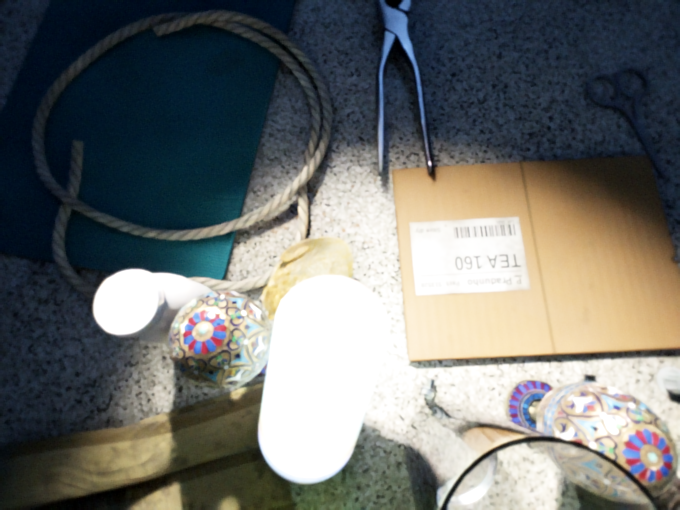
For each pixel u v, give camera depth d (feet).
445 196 0.996
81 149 1.045
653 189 0.986
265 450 0.724
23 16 1.200
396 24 1.068
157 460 0.839
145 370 0.931
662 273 0.934
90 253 0.990
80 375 0.932
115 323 0.622
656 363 0.905
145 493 0.862
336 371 0.537
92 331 0.957
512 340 0.904
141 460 0.835
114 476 0.822
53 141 1.072
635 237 0.957
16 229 1.011
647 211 0.972
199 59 1.126
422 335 0.912
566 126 1.061
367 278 0.972
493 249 0.957
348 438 0.673
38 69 1.131
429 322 0.919
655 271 0.935
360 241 0.996
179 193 1.024
